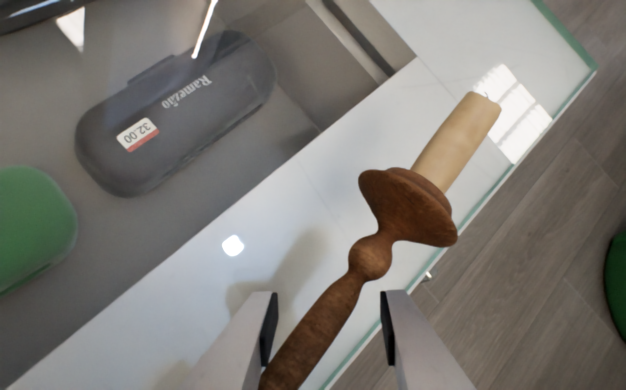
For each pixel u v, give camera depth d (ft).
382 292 0.620
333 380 0.858
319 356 0.561
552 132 5.791
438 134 0.655
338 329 0.573
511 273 4.948
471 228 4.947
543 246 5.204
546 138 5.724
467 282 4.732
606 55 6.622
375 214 0.633
